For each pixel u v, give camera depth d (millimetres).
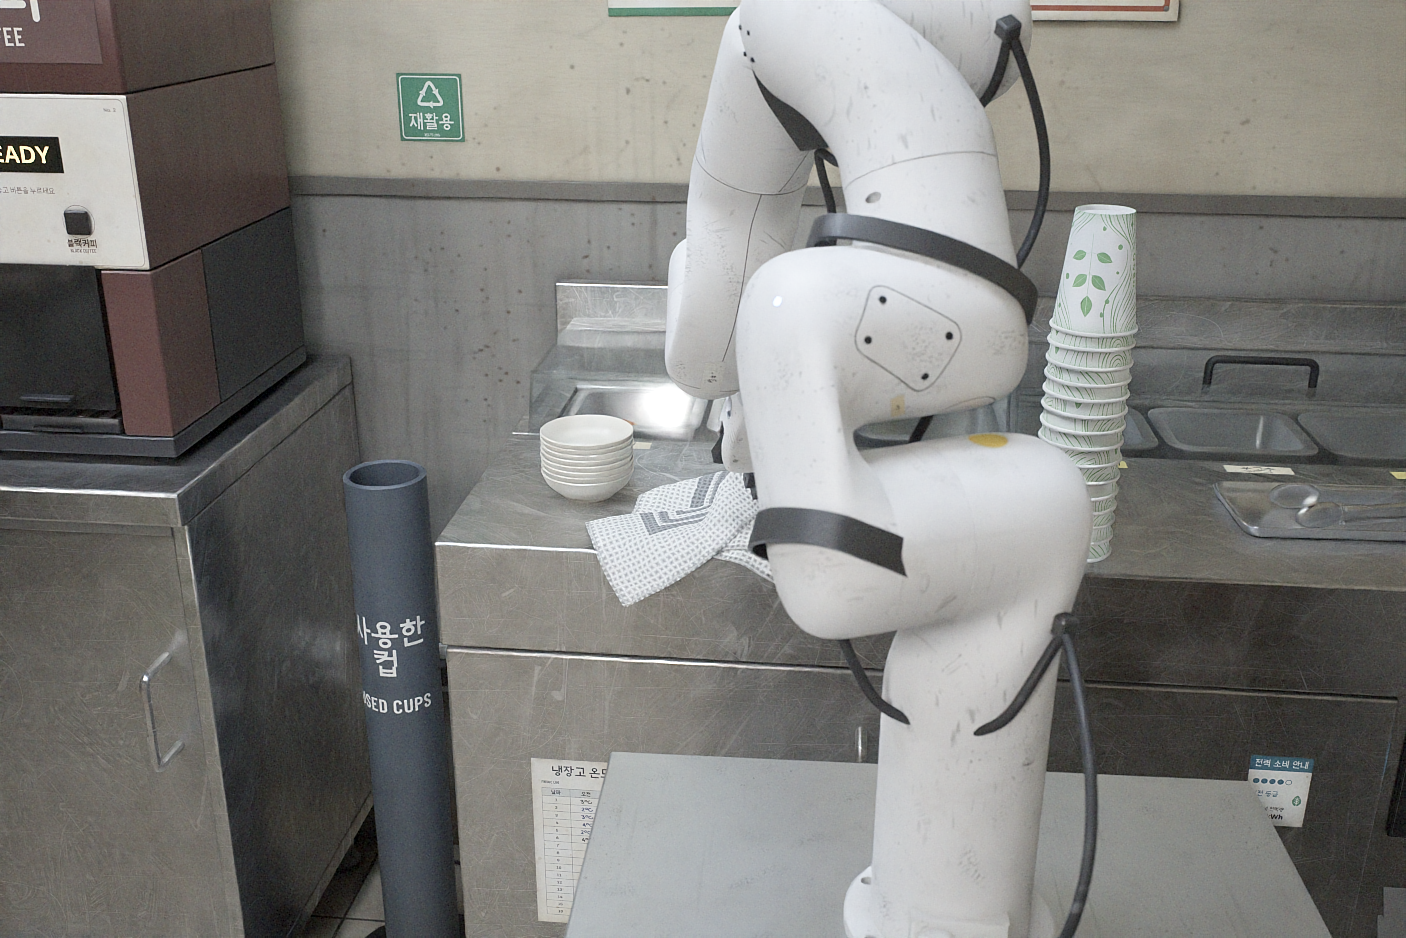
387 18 1834
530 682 1419
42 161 1448
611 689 1412
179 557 1528
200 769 1667
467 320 1968
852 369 677
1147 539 1382
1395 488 1439
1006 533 691
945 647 742
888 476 685
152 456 1559
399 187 1906
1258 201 1792
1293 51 1730
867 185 728
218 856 1711
